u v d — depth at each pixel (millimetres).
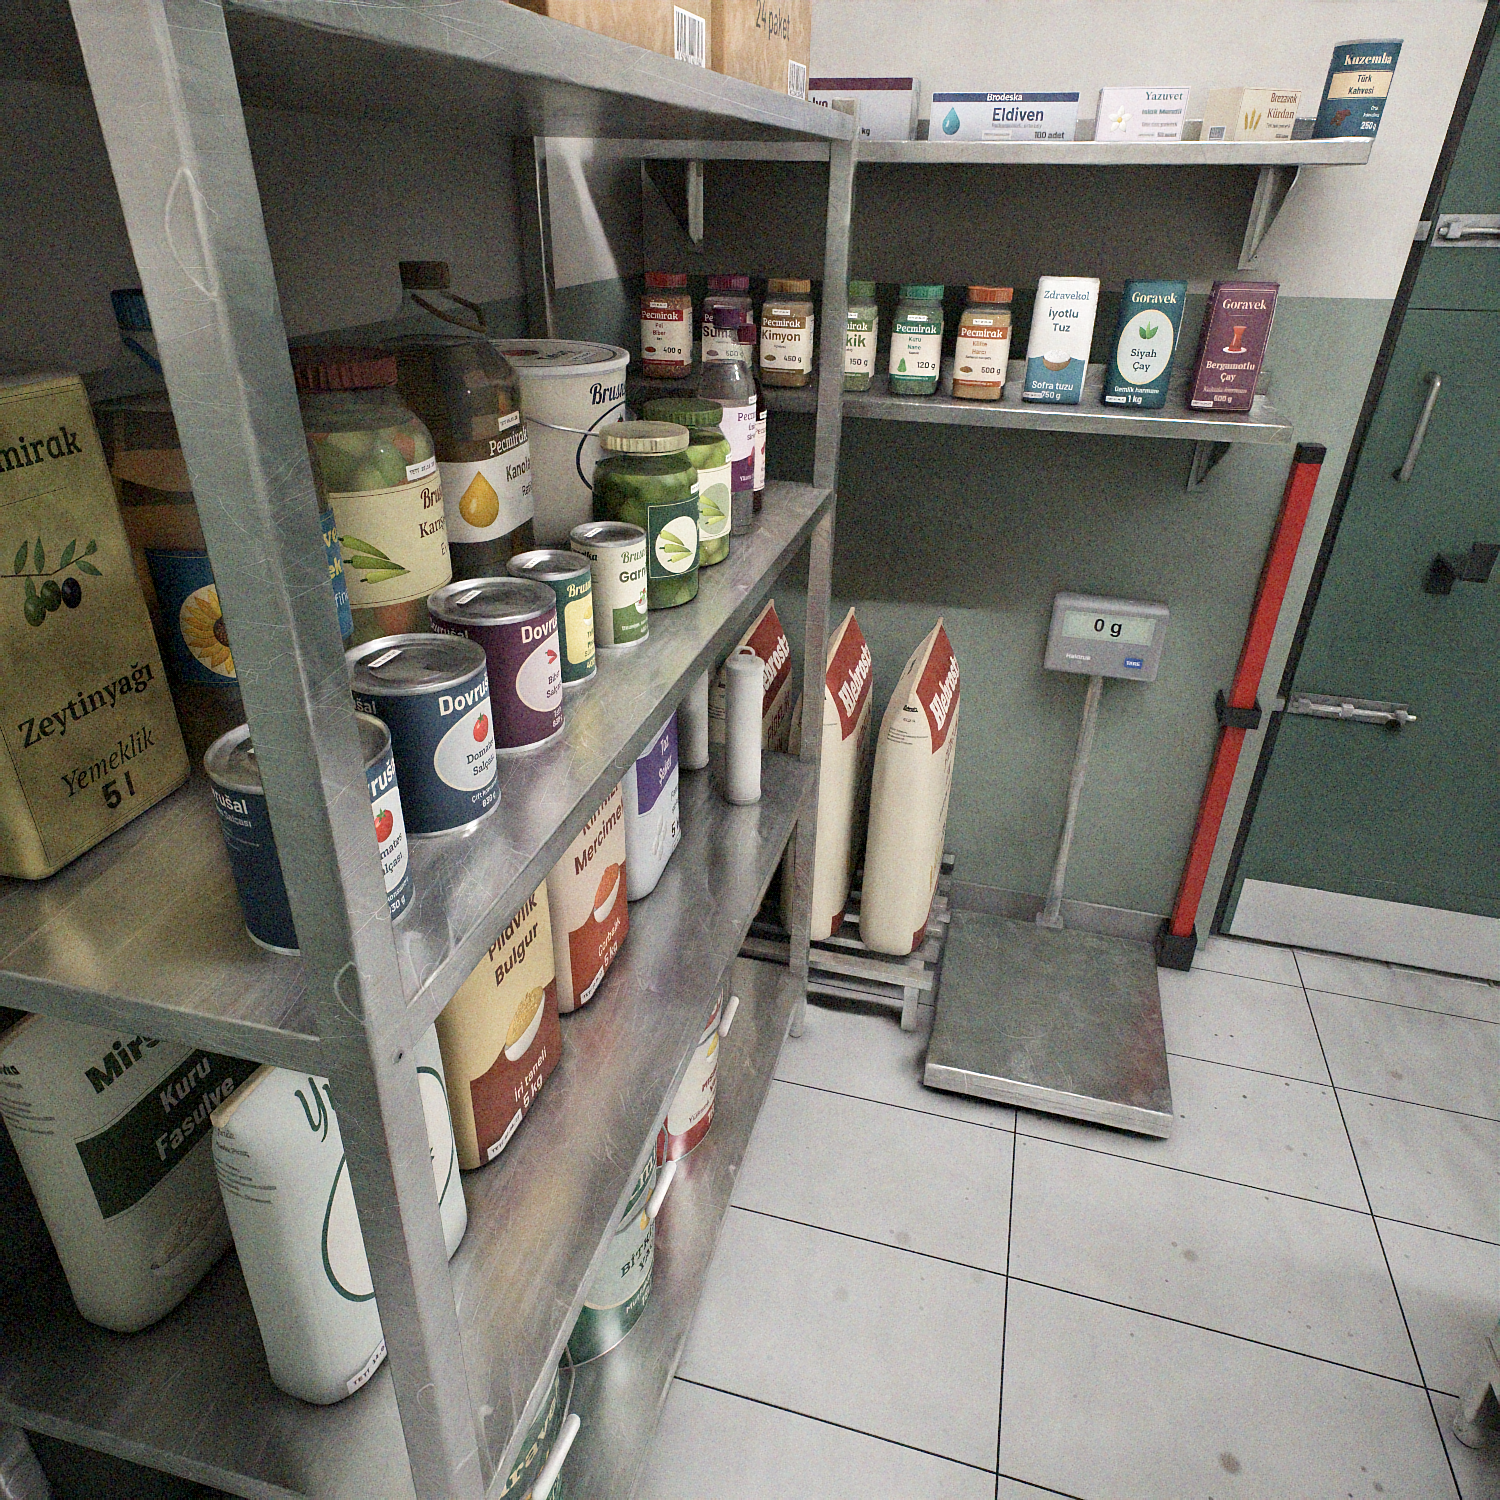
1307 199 1785
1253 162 1532
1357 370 1875
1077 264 1911
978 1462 1484
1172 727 2252
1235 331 1707
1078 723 2303
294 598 451
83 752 707
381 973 561
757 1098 1837
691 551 1157
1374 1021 2285
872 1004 2288
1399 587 2083
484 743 757
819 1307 1675
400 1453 862
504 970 1052
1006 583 2204
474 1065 1037
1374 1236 1820
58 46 551
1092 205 1865
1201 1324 1670
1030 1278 1728
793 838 2116
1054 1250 1774
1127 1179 1904
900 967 2153
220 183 384
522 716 858
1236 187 1802
